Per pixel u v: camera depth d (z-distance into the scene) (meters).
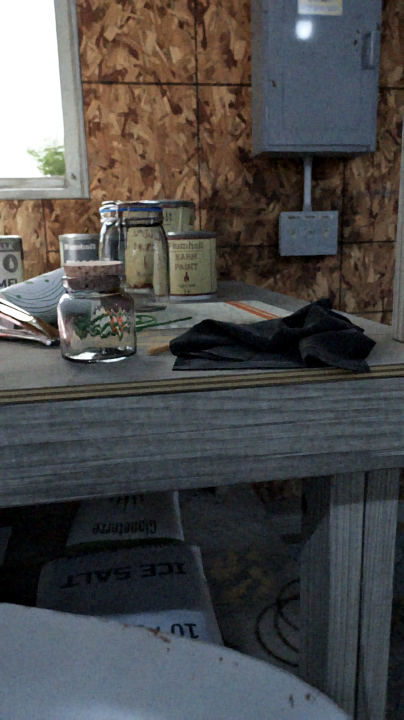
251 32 1.353
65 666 0.284
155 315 0.768
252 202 1.453
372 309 1.581
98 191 1.380
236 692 0.265
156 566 0.905
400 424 0.480
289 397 0.456
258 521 1.258
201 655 0.281
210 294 1.009
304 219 1.443
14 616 0.314
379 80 1.440
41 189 1.344
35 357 0.523
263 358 0.487
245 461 0.462
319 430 0.468
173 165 1.397
